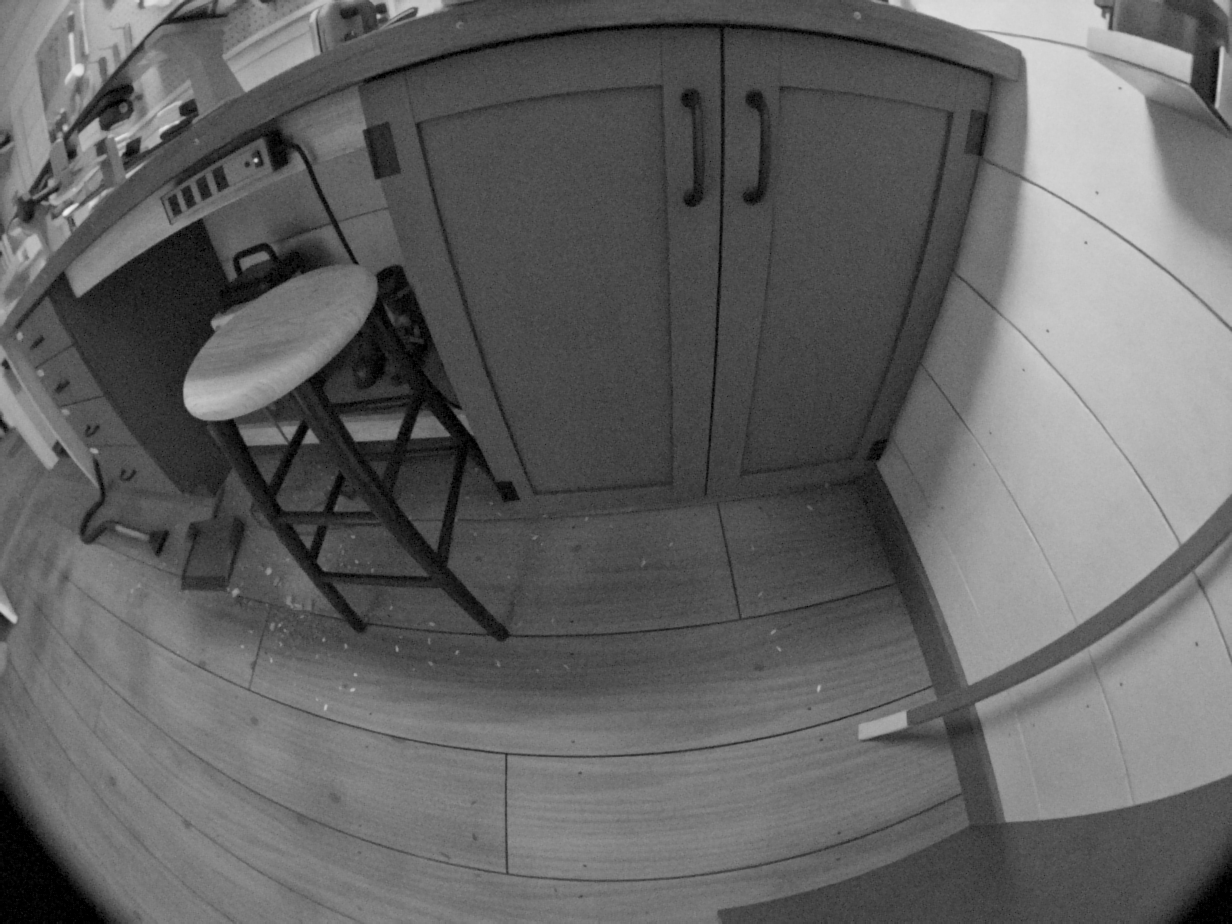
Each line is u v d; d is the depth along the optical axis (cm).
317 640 65.2
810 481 82.4
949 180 44.0
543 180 43.5
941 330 60.5
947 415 60.5
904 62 34.9
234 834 24.2
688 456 73.5
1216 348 14.4
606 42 34.1
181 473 78.2
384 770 47.3
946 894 16.0
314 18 43.5
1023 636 38.0
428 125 37.8
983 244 47.7
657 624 72.5
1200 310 16.0
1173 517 18.6
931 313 57.6
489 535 88.2
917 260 52.5
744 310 55.5
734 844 40.3
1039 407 40.1
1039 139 32.6
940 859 25.4
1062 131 28.6
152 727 32.7
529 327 55.5
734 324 56.8
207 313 94.0
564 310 54.4
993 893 11.4
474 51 33.1
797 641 67.1
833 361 63.3
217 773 33.5
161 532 75.7
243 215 91.8
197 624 59.7
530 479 75.9
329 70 28.8
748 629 70.1
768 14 30.5
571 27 30.8
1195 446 16.9
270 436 95.4
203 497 91.1
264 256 102.0
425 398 66.9
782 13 30.3
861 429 74.7
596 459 73.4
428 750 52.0
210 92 25.6
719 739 55.1
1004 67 31.0
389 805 42.1
